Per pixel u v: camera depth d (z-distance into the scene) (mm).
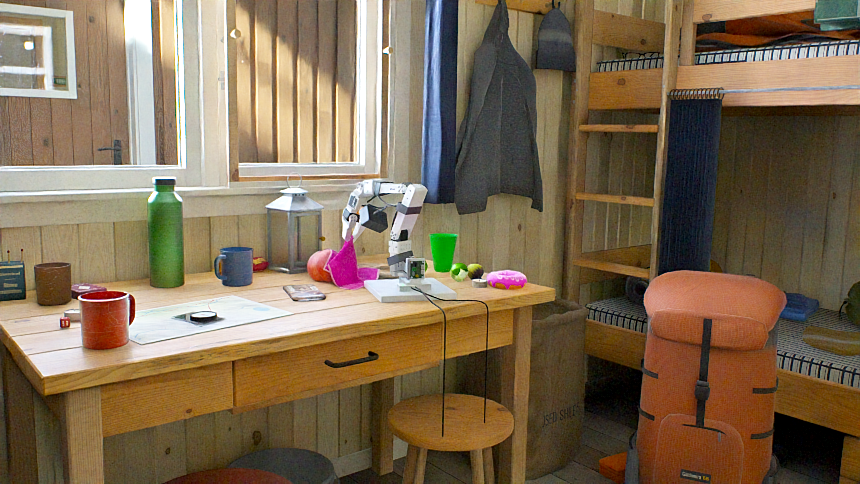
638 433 2171
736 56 2376
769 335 1979
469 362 2473
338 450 2402
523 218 2823
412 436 1656
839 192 2961
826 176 2995
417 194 1731
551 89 2821
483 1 2523
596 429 2845
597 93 2774
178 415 1335
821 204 3019
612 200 2685
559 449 2432
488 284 1922
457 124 2542
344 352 1549
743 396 1978
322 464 2002
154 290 1762
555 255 2959
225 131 2087
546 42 2674
